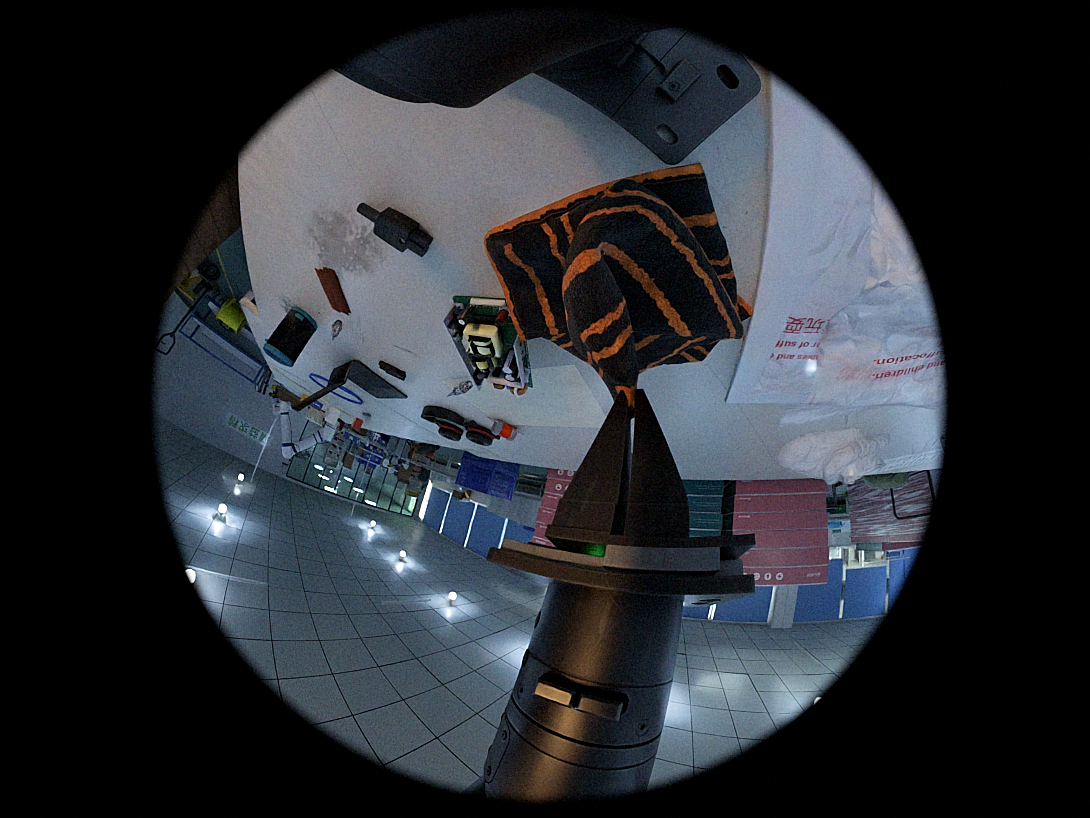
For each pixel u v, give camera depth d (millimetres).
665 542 66
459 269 206
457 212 148
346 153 87
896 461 228
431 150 98
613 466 105
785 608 2983
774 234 92
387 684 1158
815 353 150
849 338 110
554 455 791
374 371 512
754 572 636
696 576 56
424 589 3996
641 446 108
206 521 1219
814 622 2340
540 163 107
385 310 283
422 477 8428
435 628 2696
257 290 256
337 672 955
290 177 88
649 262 128
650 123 65
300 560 2407
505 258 167
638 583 59
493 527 8951
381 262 202
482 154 103
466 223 158
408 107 67
